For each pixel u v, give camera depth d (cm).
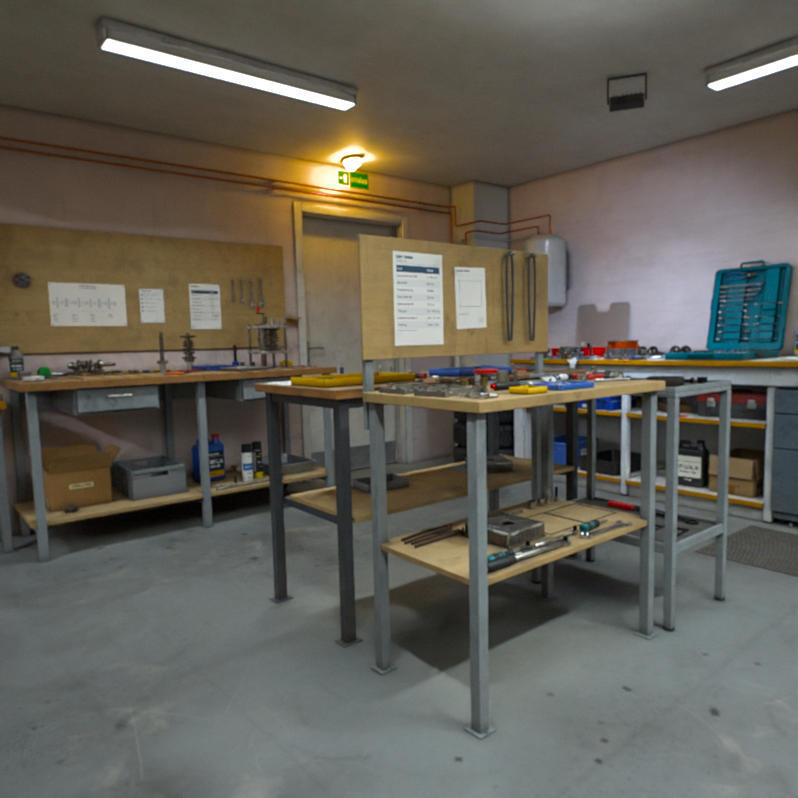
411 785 149.6
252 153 436.5
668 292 453.3
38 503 310.7
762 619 231.6
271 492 256.2
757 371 343.8
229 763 159.1
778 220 394.0
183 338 412.8
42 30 265.1
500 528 195.4
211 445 397.4
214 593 268.8
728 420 241.7
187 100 344.3
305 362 471.9
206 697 189.3
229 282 430.2
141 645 223.5
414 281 203.7
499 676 197.0
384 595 199.5
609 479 422.1
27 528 358.7
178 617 245.9
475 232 537.5
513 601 253.0
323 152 444.1
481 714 167.4
